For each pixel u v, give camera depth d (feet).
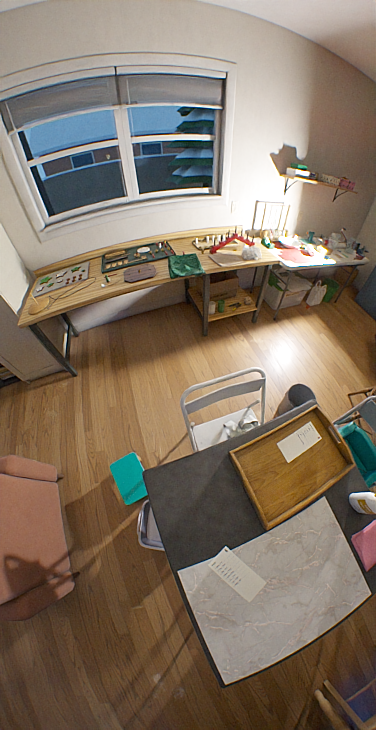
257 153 4.047
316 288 7.476
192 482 2.165
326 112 3.149
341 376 5.740
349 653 1.564
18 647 1.432
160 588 2.783
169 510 1.972
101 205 4.172
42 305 3.711
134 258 4.771
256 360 6.098
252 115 3.164
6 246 3.382
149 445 4.608
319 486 2.043
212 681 1.563
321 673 1.410
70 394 5.354
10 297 3.467
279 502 1.976
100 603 2.470
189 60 1.911
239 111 3.045
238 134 3.535
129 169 3.719
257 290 8.293
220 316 6.196
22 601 1.319
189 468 2.261
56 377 5.688
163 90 2.390
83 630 2.048
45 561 2.102
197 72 2.168
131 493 3.494
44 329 4.892
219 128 3.453
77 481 3.988
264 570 1.556
